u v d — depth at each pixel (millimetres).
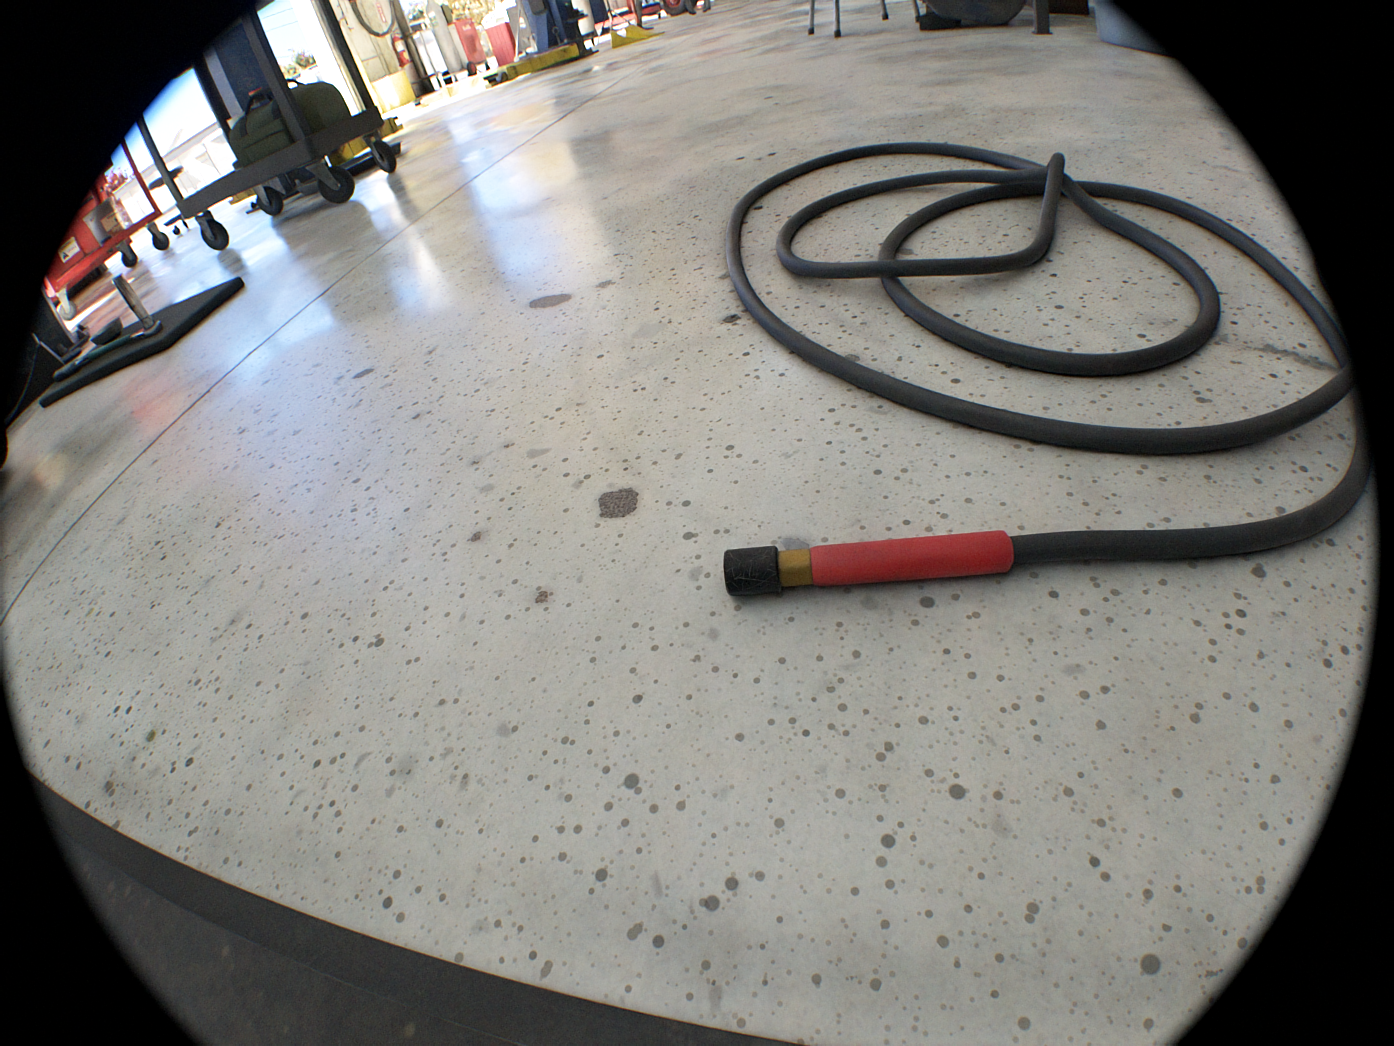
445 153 2091
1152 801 223
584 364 595
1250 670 245
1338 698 221
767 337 547
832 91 1287
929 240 616
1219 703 241
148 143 1724
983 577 318
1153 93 910
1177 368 394
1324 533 278
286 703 374
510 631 372
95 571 574
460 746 322
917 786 254
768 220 758
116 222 3001
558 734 314
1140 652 267
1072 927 202
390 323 837
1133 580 294
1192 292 454
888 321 519
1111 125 792
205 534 556
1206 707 241
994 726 263
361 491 532
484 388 612
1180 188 600
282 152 1742
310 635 414
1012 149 776
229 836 313
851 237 663
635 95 1941
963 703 274
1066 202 620
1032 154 748
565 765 300
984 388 426
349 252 1279
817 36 2183
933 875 228
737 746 286
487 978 235
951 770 255
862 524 364
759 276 643
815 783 266
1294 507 294
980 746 259
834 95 1250
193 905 283
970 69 1221
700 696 310
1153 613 278
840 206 740
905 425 418
